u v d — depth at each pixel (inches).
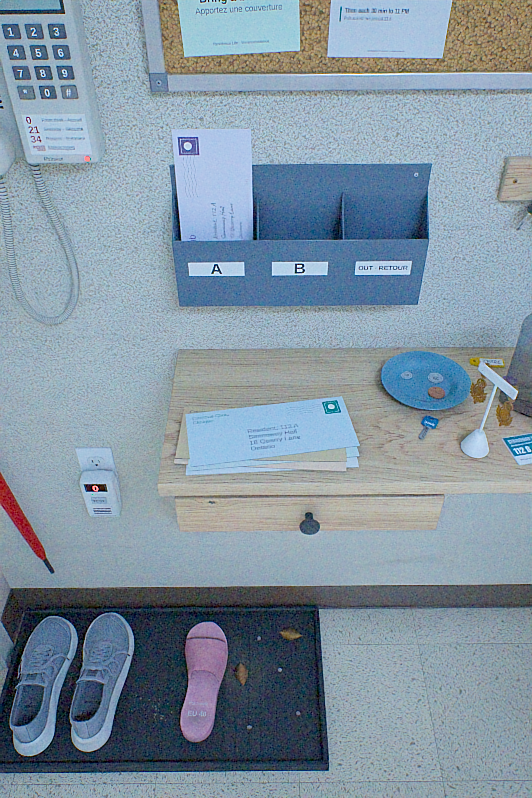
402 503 36.16
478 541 59.03
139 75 32.25
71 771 55.00
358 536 58.41
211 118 33.67
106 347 43.74
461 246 38.79
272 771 55.27
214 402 39.90
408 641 63.71
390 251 36.40
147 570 61.88
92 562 60.92
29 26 29.12
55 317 40.23
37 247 38.65
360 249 36.30
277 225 37.61
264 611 65.19
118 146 34.64
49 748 56.53
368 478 35.40
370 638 63.96
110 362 44.62
